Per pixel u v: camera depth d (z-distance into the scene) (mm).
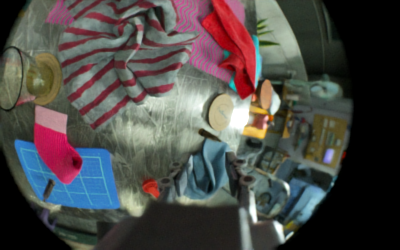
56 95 146
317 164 1299
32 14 86
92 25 142
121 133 205
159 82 184
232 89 310
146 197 240
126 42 165
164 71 194
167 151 248
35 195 105
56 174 135
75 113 167
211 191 226
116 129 201
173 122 246
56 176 145
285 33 665
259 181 2440
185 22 231
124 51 164
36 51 115
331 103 1095
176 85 240
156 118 230
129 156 215
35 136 124
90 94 164
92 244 543
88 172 178
